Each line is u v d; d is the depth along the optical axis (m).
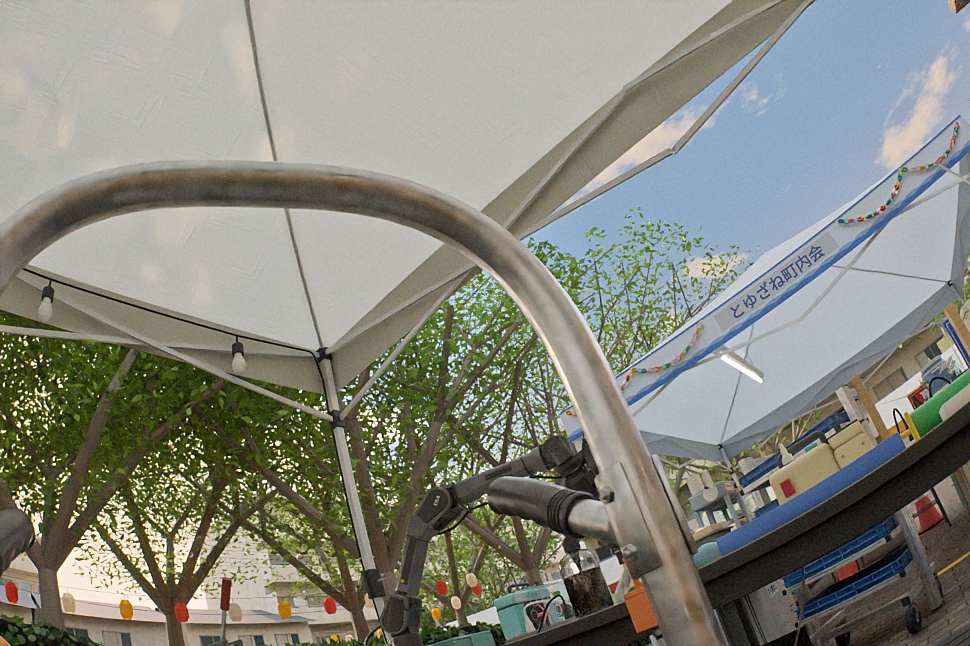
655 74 1.631
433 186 1.904
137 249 1.687
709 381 4.689
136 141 1.514
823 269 2.735
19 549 0.258
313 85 1.693
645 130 1.609
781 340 4.896
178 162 0.333
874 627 2.193
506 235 0.399
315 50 1.623
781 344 4.924
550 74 1.665
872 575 1.921
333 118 1.755
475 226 0.398
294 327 2.211
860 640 2.119
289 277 2.095
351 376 2.197
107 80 1.360
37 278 1.473
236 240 1.895
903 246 3.839
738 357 4.251
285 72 1.671
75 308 1.516
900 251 3.937
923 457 0.530
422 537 1.222
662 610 0.278
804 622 2.144
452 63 1.643
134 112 1.466
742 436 5.624
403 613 1.129
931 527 4.149
